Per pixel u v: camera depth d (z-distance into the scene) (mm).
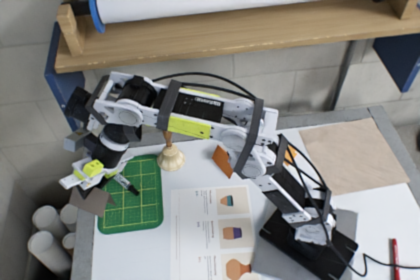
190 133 638
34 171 1434
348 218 964
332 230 868
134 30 880
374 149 1105
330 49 1131
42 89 1119
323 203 789
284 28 861
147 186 1059
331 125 1166
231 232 967
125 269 922
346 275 878
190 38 853
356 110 1198
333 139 1132
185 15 908
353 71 1216
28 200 1559
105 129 722
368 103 1353
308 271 887
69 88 938
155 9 795
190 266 918
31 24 948
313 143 1123
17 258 1408
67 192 1576
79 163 725
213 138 642
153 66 1101
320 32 846
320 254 901
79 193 813
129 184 1045
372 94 1317
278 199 740
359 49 1145
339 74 1219
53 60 855
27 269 1358
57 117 1219
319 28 855
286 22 874
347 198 1013
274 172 676
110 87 677
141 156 1123
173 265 922
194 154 1123
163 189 1054
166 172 1088
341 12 888
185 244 953
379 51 1099
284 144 694
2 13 915
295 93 1265
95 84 1129
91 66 822
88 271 921
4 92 1111
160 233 975
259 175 680
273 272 890
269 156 655
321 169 1071
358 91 1295
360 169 1065
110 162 745
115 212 1014
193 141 1153
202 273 907
